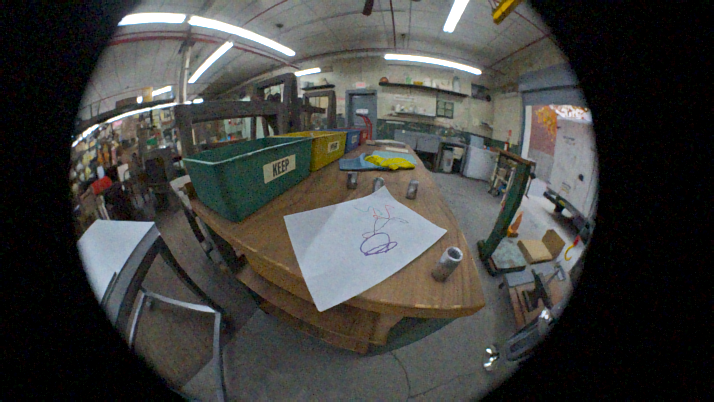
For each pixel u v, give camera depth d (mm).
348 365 369
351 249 228
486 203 1796
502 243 835
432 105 3290
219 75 3438
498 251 773
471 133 3028
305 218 308
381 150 1078
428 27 1569
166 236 1003
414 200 376
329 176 547
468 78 2473
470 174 2941
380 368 327
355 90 3960
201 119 410
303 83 4197
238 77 4577
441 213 308
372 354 356
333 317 343
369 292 153
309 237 254
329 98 1937
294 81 1152
